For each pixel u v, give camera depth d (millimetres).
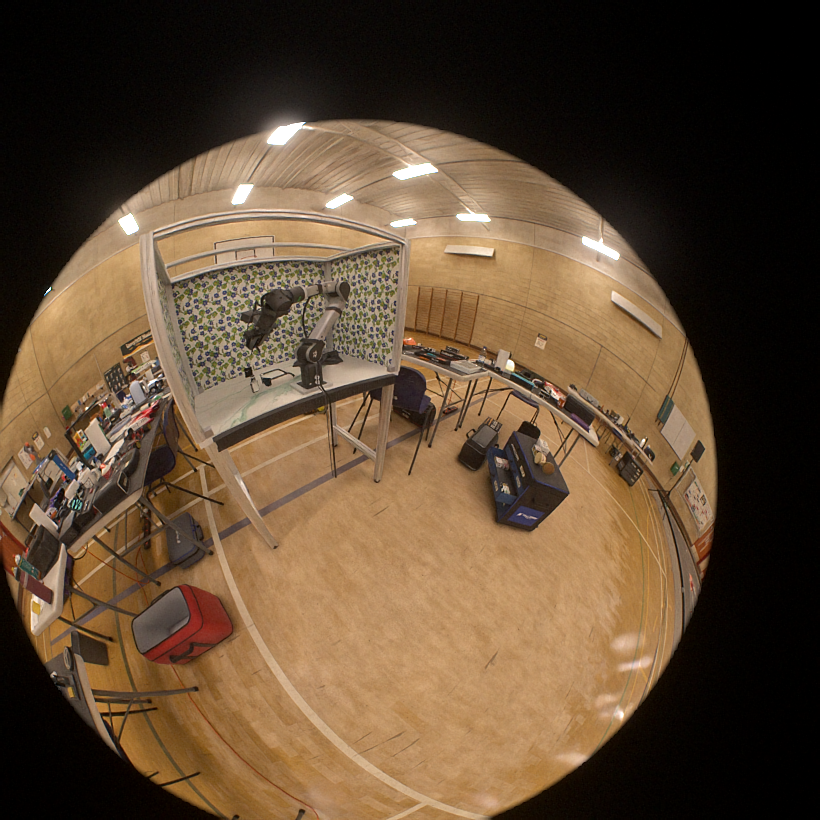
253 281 603
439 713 484
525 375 1390
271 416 601
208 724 320
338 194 2396
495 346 6330
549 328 3880
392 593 959
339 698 580
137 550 948
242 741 307
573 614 656
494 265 3783
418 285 7100
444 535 1187
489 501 1363
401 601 927
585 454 1976
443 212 2892
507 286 4097
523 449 1025
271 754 286
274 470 1554
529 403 1797
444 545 1141
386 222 4293
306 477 1507
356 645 775
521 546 1088
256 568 1023
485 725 360
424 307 7777
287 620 844
